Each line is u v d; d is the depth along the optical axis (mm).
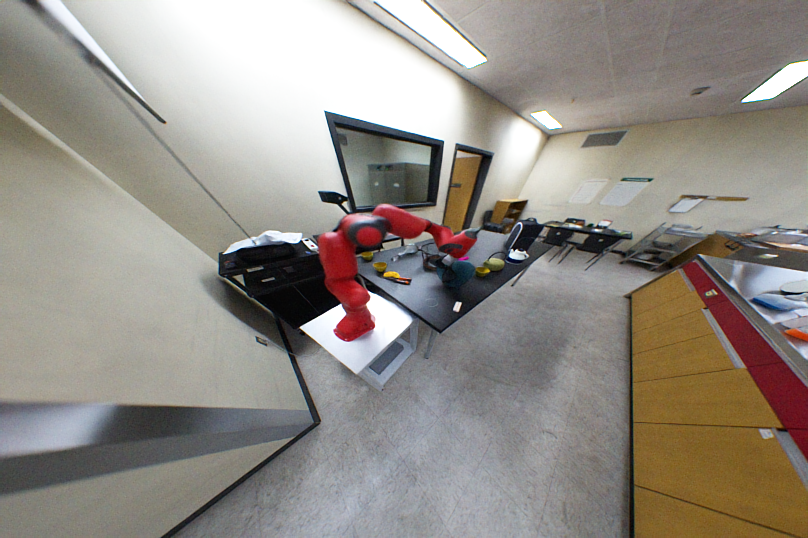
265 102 1012
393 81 1331
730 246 2249
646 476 767
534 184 4055
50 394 283
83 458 287
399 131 1577
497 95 1960
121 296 499
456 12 1016
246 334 969
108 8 650
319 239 455
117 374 373
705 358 946
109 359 378
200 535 683
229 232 1270
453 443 946
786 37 1108
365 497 776
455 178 3228
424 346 1494
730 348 904
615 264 3206
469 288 1036
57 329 341
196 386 508
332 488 796
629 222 3348
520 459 898
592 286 2475
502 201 3681
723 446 661
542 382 1252
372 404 1098
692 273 1568
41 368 293
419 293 975
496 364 1365
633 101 1991
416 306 873
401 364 1243
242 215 1258
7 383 257
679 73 1484
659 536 618
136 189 922
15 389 260
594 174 3320
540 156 3713
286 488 792
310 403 1056
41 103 676
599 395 1185
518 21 1060
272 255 1041
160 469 418
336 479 820
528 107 2239
